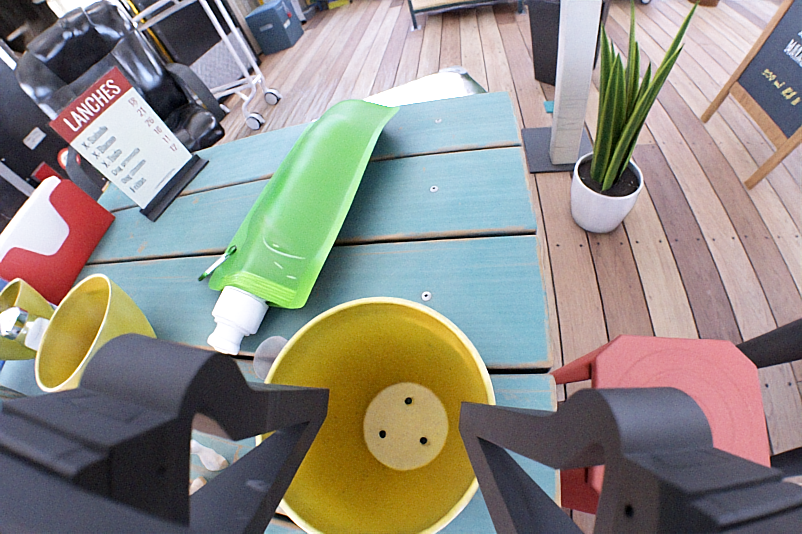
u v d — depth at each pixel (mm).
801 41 677
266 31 2686
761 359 468
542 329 190
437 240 244
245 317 214
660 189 1053
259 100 2267
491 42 1928
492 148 290
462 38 2048
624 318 859
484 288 213
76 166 889
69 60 878
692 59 1439
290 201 247
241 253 252
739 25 1570
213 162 400
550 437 57
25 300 255
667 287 868
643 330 826
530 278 209
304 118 1908
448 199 262
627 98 667
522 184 253
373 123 289
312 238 235
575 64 859
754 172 984
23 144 1124
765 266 803
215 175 379
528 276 210
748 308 760
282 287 227
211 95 1080
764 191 932
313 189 253
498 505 70
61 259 334
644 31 1688
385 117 298
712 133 1132
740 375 354
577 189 940
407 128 329
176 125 1155
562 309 923
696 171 1053
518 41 1868
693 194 1006
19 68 771
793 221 845
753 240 857
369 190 290
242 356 236
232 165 380
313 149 272
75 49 875
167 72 1148
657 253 932
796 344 395
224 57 2358
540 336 188
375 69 2049
